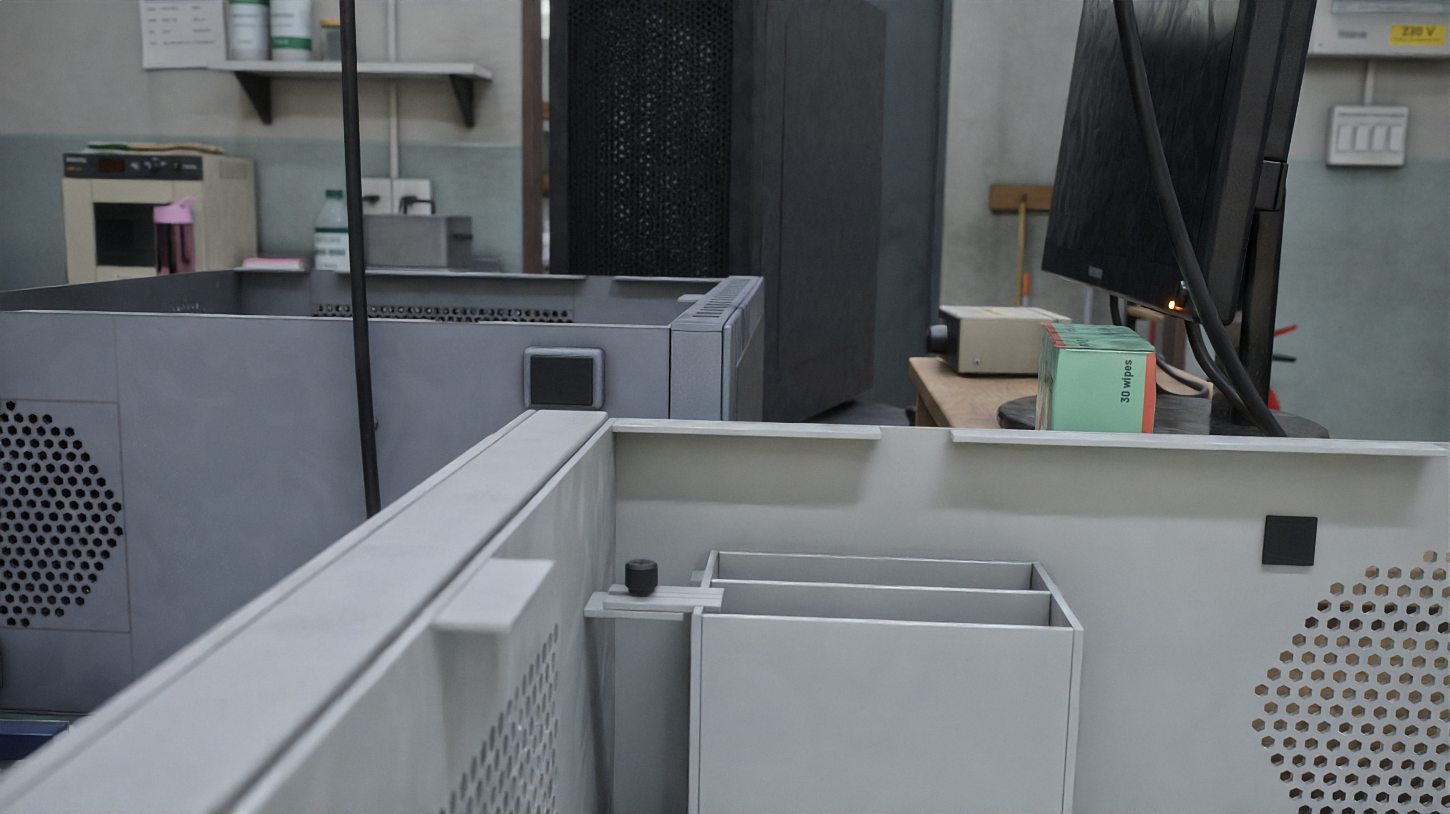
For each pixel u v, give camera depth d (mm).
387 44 2886
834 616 397
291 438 610
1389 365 2853
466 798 247
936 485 426
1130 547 425
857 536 430
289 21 2757
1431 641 482
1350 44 2686
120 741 163
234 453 612
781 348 1232
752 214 1137
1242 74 506
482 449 361
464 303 1028
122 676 634
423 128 2910
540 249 3010
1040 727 362
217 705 175
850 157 1395
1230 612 426
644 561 382
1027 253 5514
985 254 5526
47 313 608
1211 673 429
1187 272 481
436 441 605
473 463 341
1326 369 2863
